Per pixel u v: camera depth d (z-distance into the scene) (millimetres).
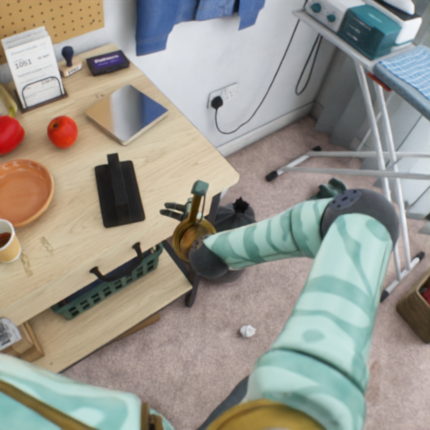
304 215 363
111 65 922
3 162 743
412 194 1805
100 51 975
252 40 1409
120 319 1210
